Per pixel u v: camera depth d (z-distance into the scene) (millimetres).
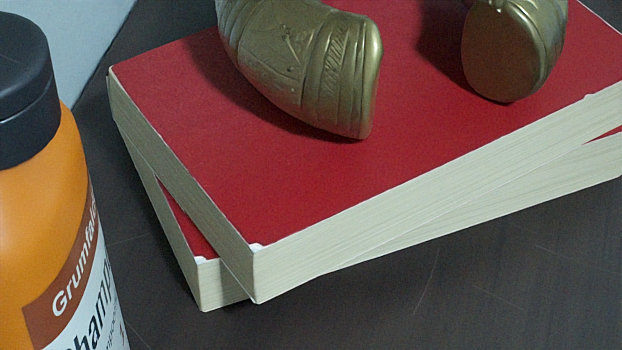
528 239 442
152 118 414
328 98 377
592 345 407
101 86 506
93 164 471
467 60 412
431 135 408
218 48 441
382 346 407
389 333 411
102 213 452
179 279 429
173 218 419
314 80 375
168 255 437
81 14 523
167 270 432
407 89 425
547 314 417
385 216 399
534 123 414
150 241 442
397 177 393
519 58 395
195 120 413
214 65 434
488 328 413
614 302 420
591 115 434
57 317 293
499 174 422
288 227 377
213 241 402
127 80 429
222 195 387
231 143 405
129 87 426
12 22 269
